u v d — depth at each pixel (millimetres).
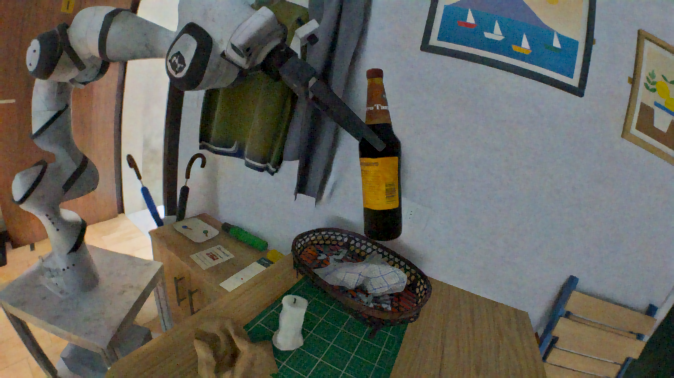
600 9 404
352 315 512
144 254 1477
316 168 888
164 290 782
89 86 1201
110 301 524
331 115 407
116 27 298
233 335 359
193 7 279
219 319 369
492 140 644
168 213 1303
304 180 916
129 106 1580
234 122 975
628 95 430
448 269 768
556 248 609
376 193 378
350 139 825
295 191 892
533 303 661
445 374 427
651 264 454
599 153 509
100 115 1359
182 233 964
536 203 619
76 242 477
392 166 369
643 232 464
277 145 878
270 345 398
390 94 741
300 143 778
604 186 516
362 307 465
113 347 431
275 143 884
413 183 767
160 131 1928
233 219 1141
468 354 486
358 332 511
